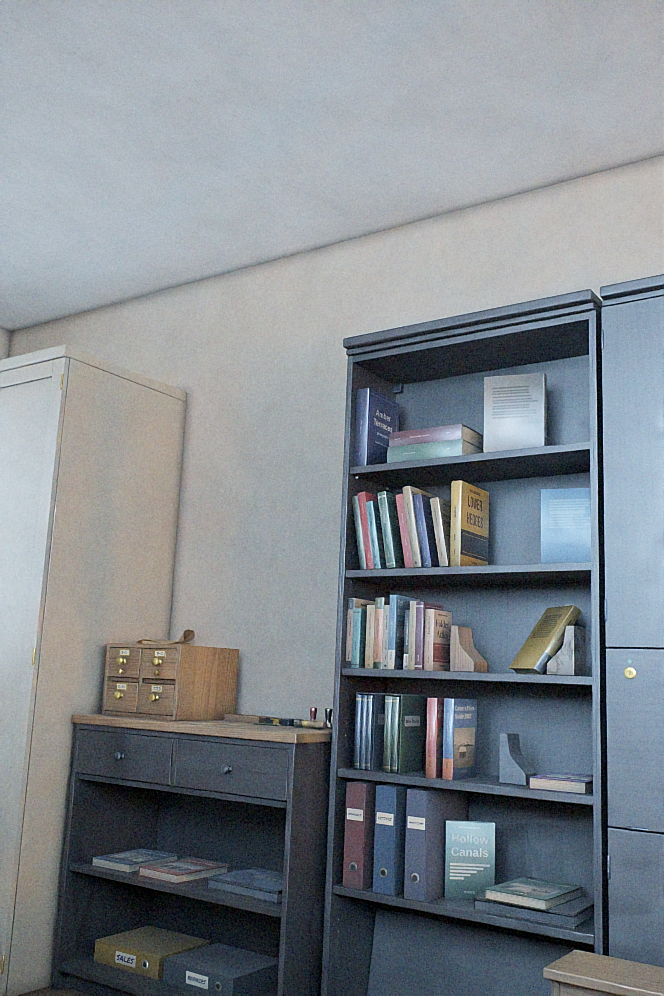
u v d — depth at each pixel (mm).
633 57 2383
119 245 3568
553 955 2513
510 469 2736
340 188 3084
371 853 2665
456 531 2664
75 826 3108
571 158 2850
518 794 2406
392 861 2577
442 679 2725
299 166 2962
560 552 2527
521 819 2657
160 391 3647
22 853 2978
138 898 3311
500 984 2563
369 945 2795
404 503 2771
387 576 2753
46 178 3101
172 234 3460
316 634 3207
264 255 3600
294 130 2768
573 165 2887
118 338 4082
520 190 3047
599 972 2001
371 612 2773
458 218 3187
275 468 3444
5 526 3299
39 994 2945
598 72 2447
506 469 2739
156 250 3597
